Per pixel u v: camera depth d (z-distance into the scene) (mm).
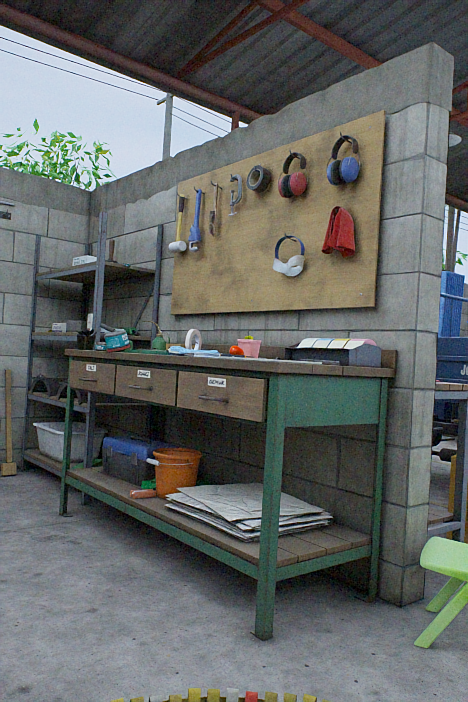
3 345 3870
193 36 4542
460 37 4724
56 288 4092
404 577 2056
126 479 2764
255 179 2699
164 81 4670
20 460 3964
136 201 3697
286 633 1804
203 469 2989
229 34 4547
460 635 1861
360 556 2040
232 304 2822
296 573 1835
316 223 2417
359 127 2266
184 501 2211
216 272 2937
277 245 2530
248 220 2763
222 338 2927
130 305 3683
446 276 6890
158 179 3498
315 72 5086
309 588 2175
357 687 1525
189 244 3044
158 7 4215
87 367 2759
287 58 4870
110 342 2557
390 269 2158
